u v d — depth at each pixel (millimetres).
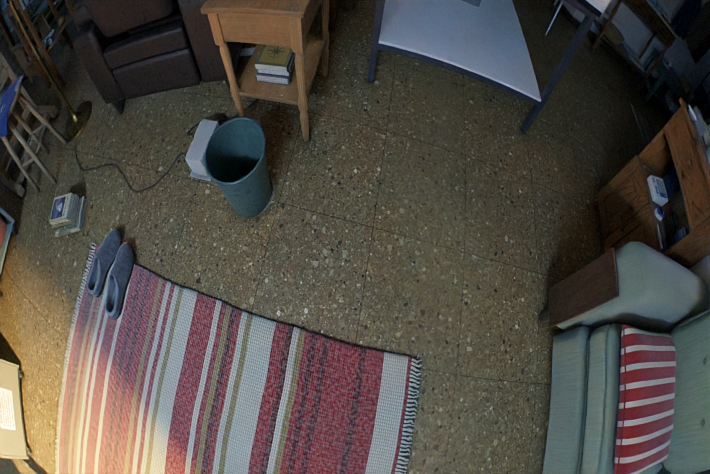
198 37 1015
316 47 1218
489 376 1004
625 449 459
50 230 1022
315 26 1559
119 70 1029
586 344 765
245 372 949
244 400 917
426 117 1380
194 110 1309
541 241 1212
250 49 1368
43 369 787
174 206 1134
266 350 980
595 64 1872
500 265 1157
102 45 915
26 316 842
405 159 1287
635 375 516
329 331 1028
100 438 763
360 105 1370
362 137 1308
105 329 920
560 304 898
